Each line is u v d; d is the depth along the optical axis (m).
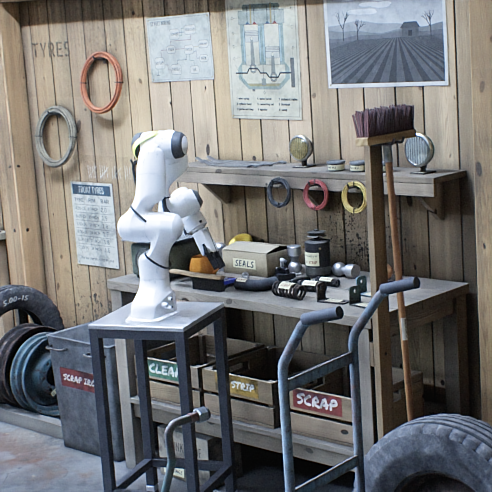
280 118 5.351
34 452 5.755
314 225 5.333
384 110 4.151
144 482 5.286
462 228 4.815
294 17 5.194
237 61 5.460
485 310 4.644
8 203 6.592
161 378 5.236
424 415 4.844
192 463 4.498
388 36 4.881
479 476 3.533
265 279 4.907
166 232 4.509
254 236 5.591
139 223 4.538
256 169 5.197
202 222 5.034
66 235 6.530
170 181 4.832
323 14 5.088
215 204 5.724
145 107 5.928
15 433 6.047
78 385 5.623
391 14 4.852
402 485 3.773
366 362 4.411
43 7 6.313
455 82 4.715
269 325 5.630
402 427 3.728
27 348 6.081
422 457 3.668
